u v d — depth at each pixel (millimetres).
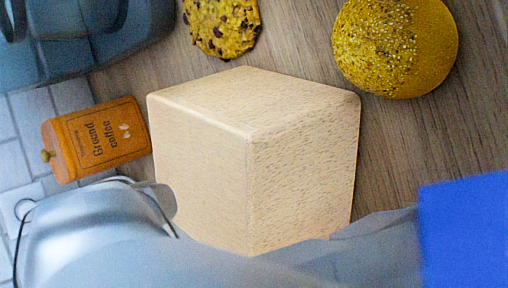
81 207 113
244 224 286
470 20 210
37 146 749
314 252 96
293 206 289
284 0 331
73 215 109
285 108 285
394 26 222
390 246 91
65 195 133
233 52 394
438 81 224
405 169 271
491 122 214
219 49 410
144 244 66
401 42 221
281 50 351
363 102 290
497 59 203
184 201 358
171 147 353
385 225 99
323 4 298
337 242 98
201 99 329
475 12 207
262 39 368
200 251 53
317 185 293
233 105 306
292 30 333
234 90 335
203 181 321
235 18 375
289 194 284
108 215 106
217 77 372
